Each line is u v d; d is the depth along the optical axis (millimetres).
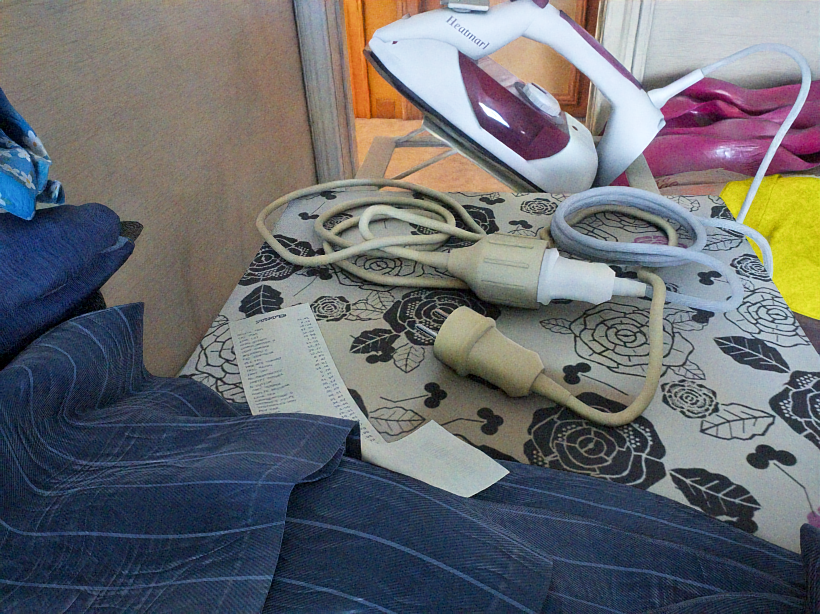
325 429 288
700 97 1611
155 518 255
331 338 426
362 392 381
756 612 237
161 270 1348
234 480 251
